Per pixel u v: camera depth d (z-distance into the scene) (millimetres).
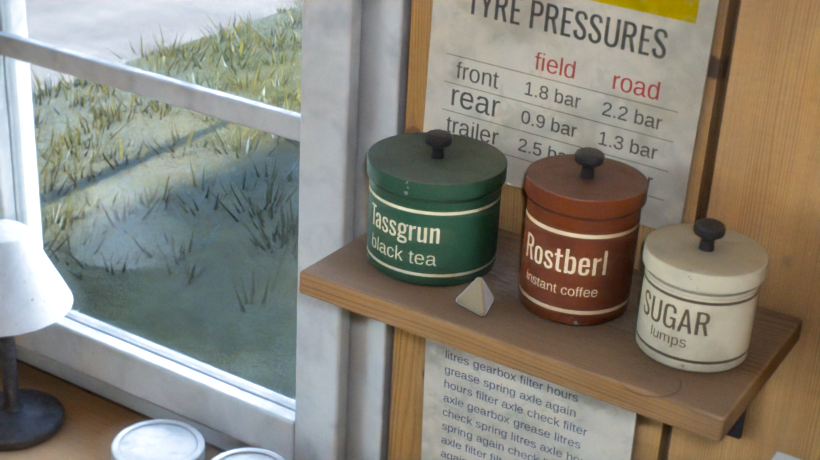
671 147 1013
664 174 1024
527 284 981
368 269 1037
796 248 991
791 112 958
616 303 972
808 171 966
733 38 965
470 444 1225
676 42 982
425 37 1111
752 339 966
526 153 1086
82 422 1459
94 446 1419
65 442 1423
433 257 1003
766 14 944
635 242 966
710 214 1020
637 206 941
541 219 951
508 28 1056
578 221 934
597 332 963
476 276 1026
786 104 958
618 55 1011
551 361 925
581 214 928
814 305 998
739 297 896
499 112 1087
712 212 1018
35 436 1410
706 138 1001
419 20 1108
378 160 1011
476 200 994
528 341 946
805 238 984
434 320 971
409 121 1149
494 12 1058
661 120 1010
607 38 1011
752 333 974
